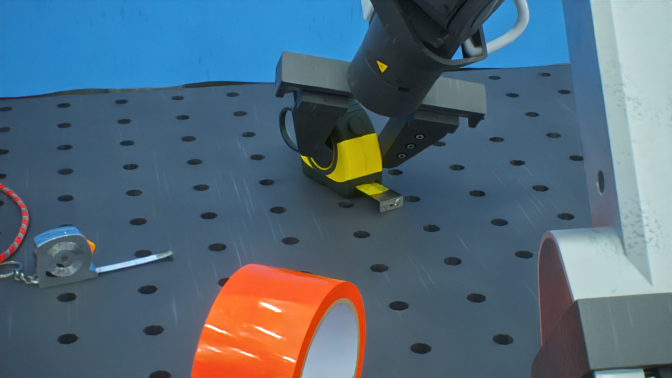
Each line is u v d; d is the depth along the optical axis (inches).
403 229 34.02
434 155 39.06
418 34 29.85
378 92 32.03
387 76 31.35
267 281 23.04
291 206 35.40
